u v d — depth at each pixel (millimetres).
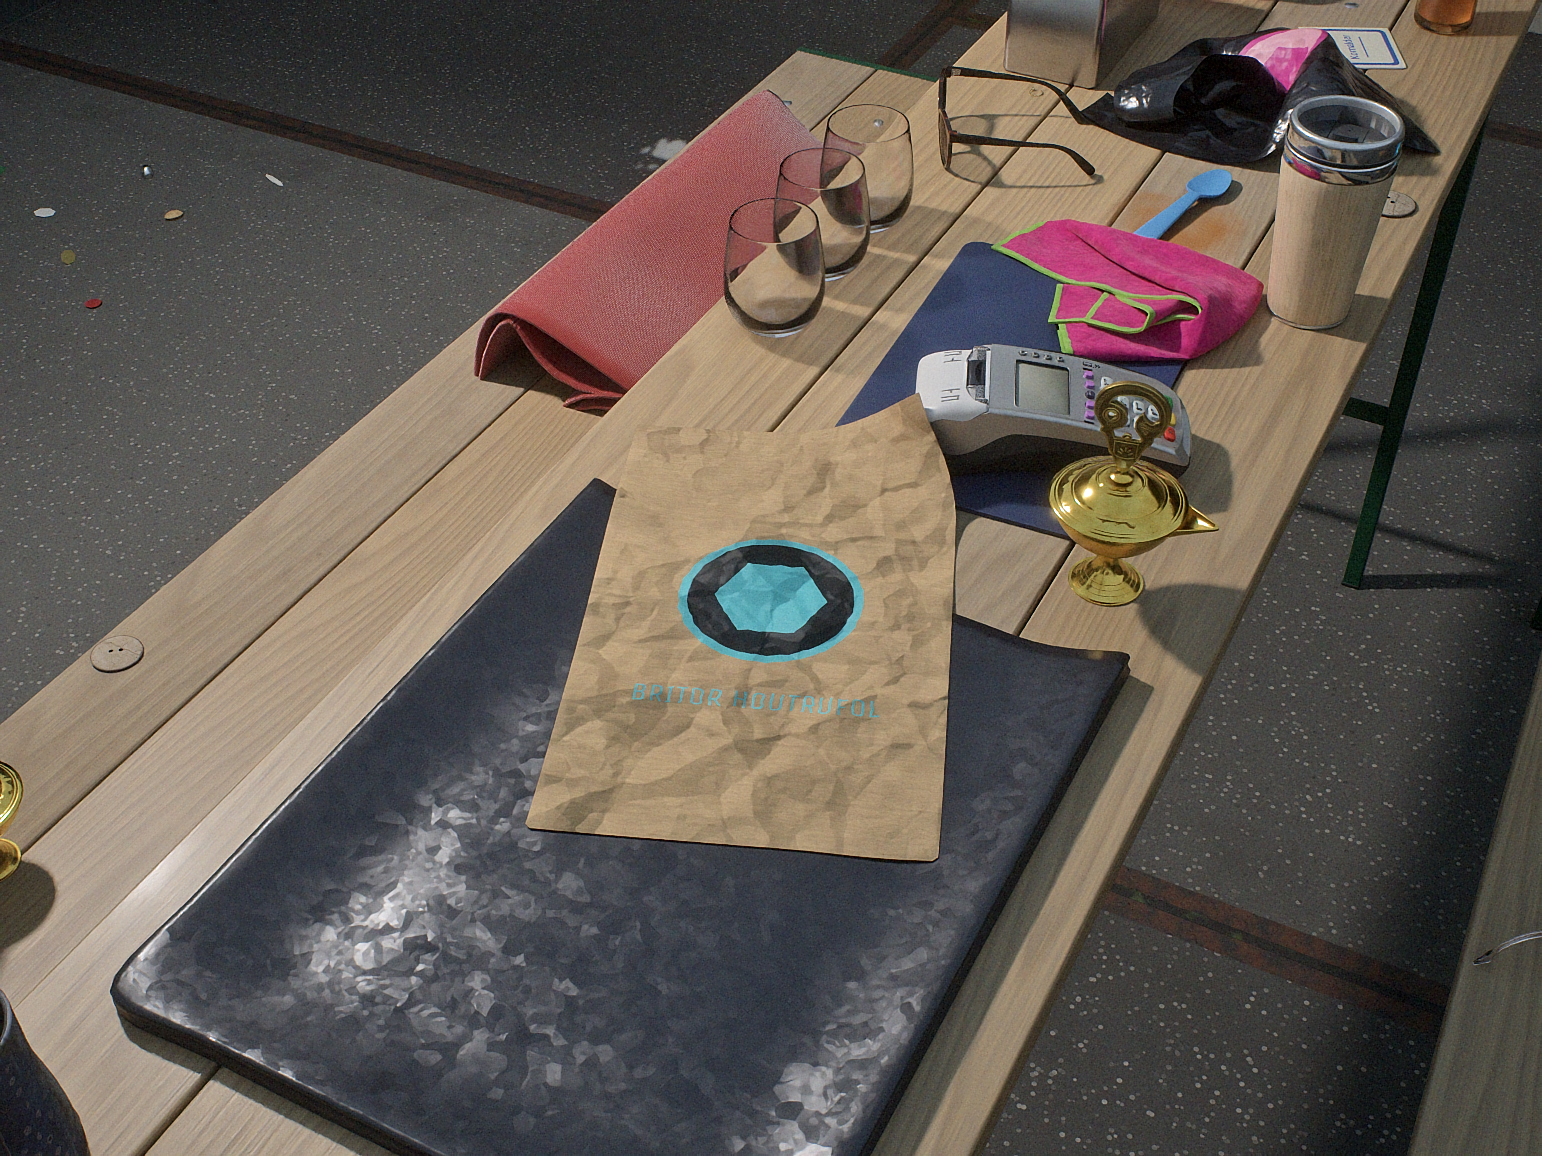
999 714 1160
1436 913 2007
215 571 1730
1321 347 1472
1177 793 2141
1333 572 2436
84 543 2494
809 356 1466
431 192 3212
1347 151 1375
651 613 1231
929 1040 973
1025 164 1701
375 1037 979
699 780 1117
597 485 1315
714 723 1153
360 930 1035
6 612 2389
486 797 1110
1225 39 1831
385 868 1069
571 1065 967
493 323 1935
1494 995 1360
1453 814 2115
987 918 1021
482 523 1781
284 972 1013
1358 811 2119
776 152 2187
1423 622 2361
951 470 1336
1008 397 1313
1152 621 1228
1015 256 1564
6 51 3644
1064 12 1777
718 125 2200
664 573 1263
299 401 2741
